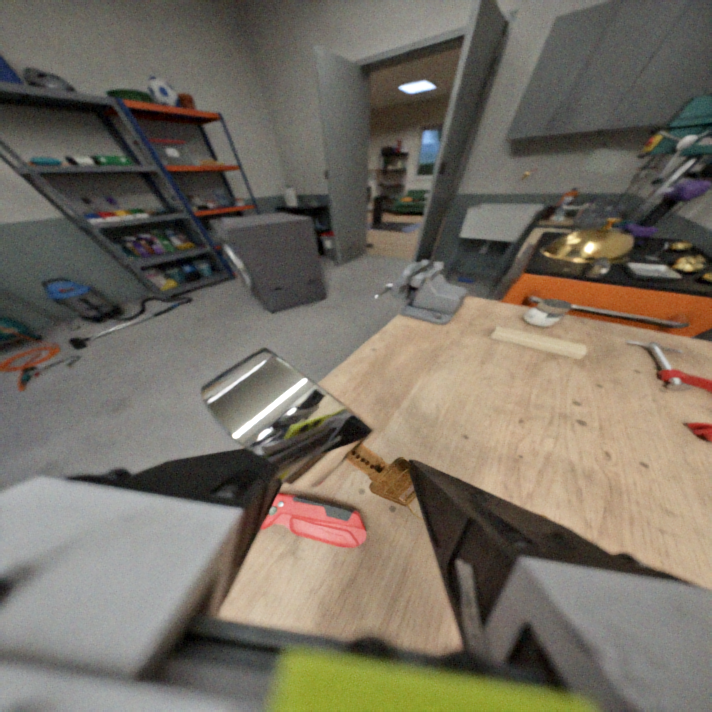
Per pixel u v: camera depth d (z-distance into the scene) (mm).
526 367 372
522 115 1495
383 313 2050
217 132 2309
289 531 211
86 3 1465
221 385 65
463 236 2150
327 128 1928
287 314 2103
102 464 1030
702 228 755
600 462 249
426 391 339
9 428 1205
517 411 305
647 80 1195
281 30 1966
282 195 3225
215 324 2005
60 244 1905
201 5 1818
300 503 214
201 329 1946
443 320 476
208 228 2682
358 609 171
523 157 1815
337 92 1840
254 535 57
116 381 1465
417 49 1676
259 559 196
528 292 637
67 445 1112
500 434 280
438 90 4553
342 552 197
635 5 1072
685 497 220
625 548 193
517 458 256
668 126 722
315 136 2494
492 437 277
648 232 681
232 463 63
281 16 1899
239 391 61
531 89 1399
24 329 1793
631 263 587
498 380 351
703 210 810
